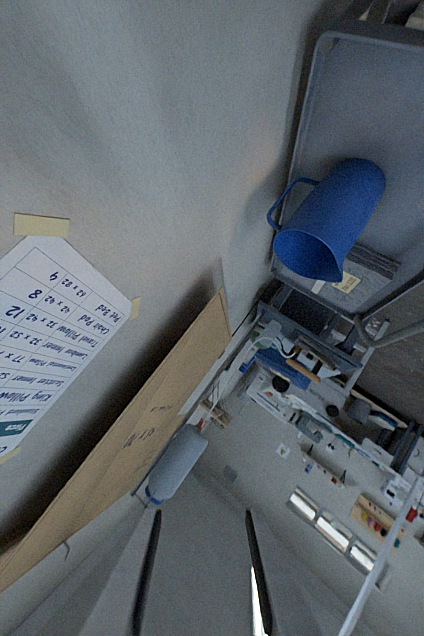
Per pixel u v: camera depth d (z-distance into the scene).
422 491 2.996
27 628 1.028
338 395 1.824
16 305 0.236
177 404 0.781
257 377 2.767
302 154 0.497
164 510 2.421
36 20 0.148
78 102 0.188
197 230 0.429
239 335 1.466
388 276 0.547
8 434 0.326
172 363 0.509
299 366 1.002
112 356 0.432
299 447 3.860
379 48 0.315
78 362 0.362
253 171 0.476
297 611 0.062
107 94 0.201
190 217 0.391
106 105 0.205
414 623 3.037
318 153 0.474
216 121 0.319
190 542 2.273
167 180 0.307
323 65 0.364
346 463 3.699
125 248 0.313
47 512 0.410
